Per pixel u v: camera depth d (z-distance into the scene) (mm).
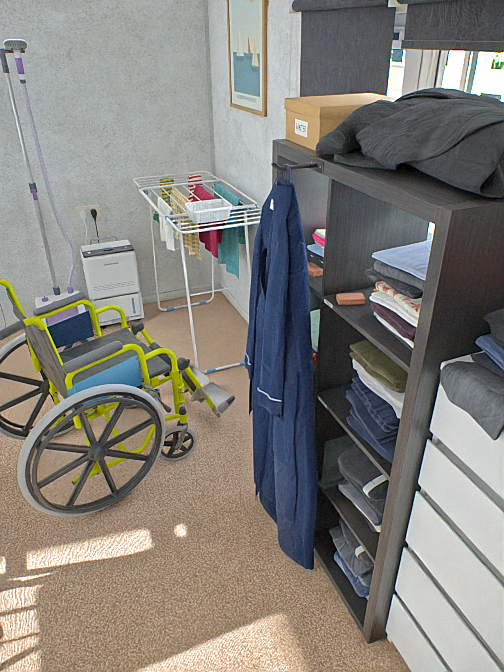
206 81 3280
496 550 1105
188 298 2849
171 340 3390
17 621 1781
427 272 1043
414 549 1412
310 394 1533
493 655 1221
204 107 3350
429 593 1388
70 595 1861
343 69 1916
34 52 2859
